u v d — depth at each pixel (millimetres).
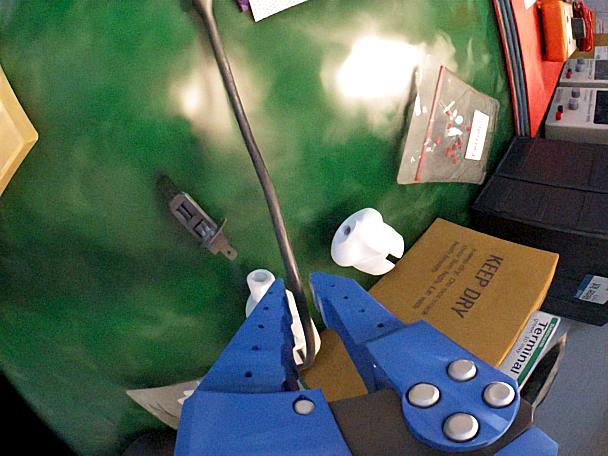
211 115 95
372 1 161
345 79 149
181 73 84
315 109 135
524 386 68
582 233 160
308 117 132
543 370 70
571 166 232
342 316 55
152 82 73
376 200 166
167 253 67
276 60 119
